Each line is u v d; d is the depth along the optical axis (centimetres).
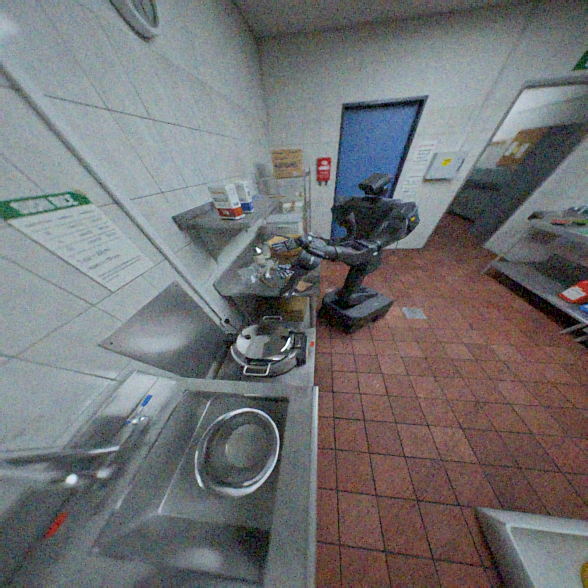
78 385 48.4
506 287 225.4
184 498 58.0
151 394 65.1
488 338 166.9
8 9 35.7
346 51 162.6
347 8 134.1
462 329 176.9
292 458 49.1
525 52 156.6
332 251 77.6
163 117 71.1
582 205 201.4
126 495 46.3
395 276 258.9
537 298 206.4
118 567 37.0
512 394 128.3
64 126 42.5
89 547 39.2
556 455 102.1
